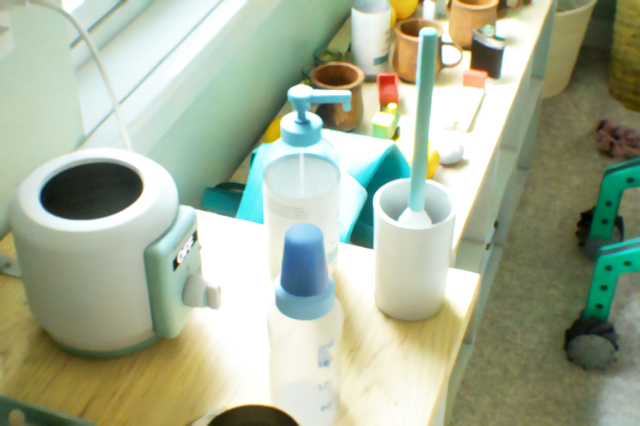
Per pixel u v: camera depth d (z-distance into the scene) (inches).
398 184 34.64
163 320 32.92
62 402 32.35
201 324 35.22
